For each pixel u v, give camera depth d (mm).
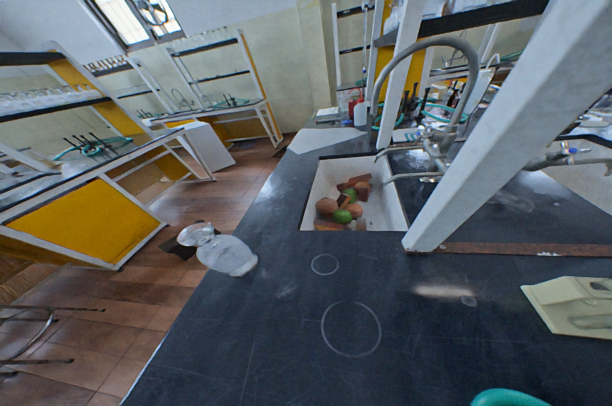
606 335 208
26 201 925
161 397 234
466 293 271
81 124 3328
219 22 2226
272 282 335
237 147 3390
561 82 109
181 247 1311
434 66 2354
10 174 1288
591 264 275
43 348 1042
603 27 90
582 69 103
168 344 281
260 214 499
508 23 1985
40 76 2864
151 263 1429
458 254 321
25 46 2662
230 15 2165
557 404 182
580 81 108
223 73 2677
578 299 201
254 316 293
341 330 260
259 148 3152
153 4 2195
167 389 239
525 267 287
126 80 2905
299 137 955
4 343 1103
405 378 213
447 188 206
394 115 591
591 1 88
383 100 1294
